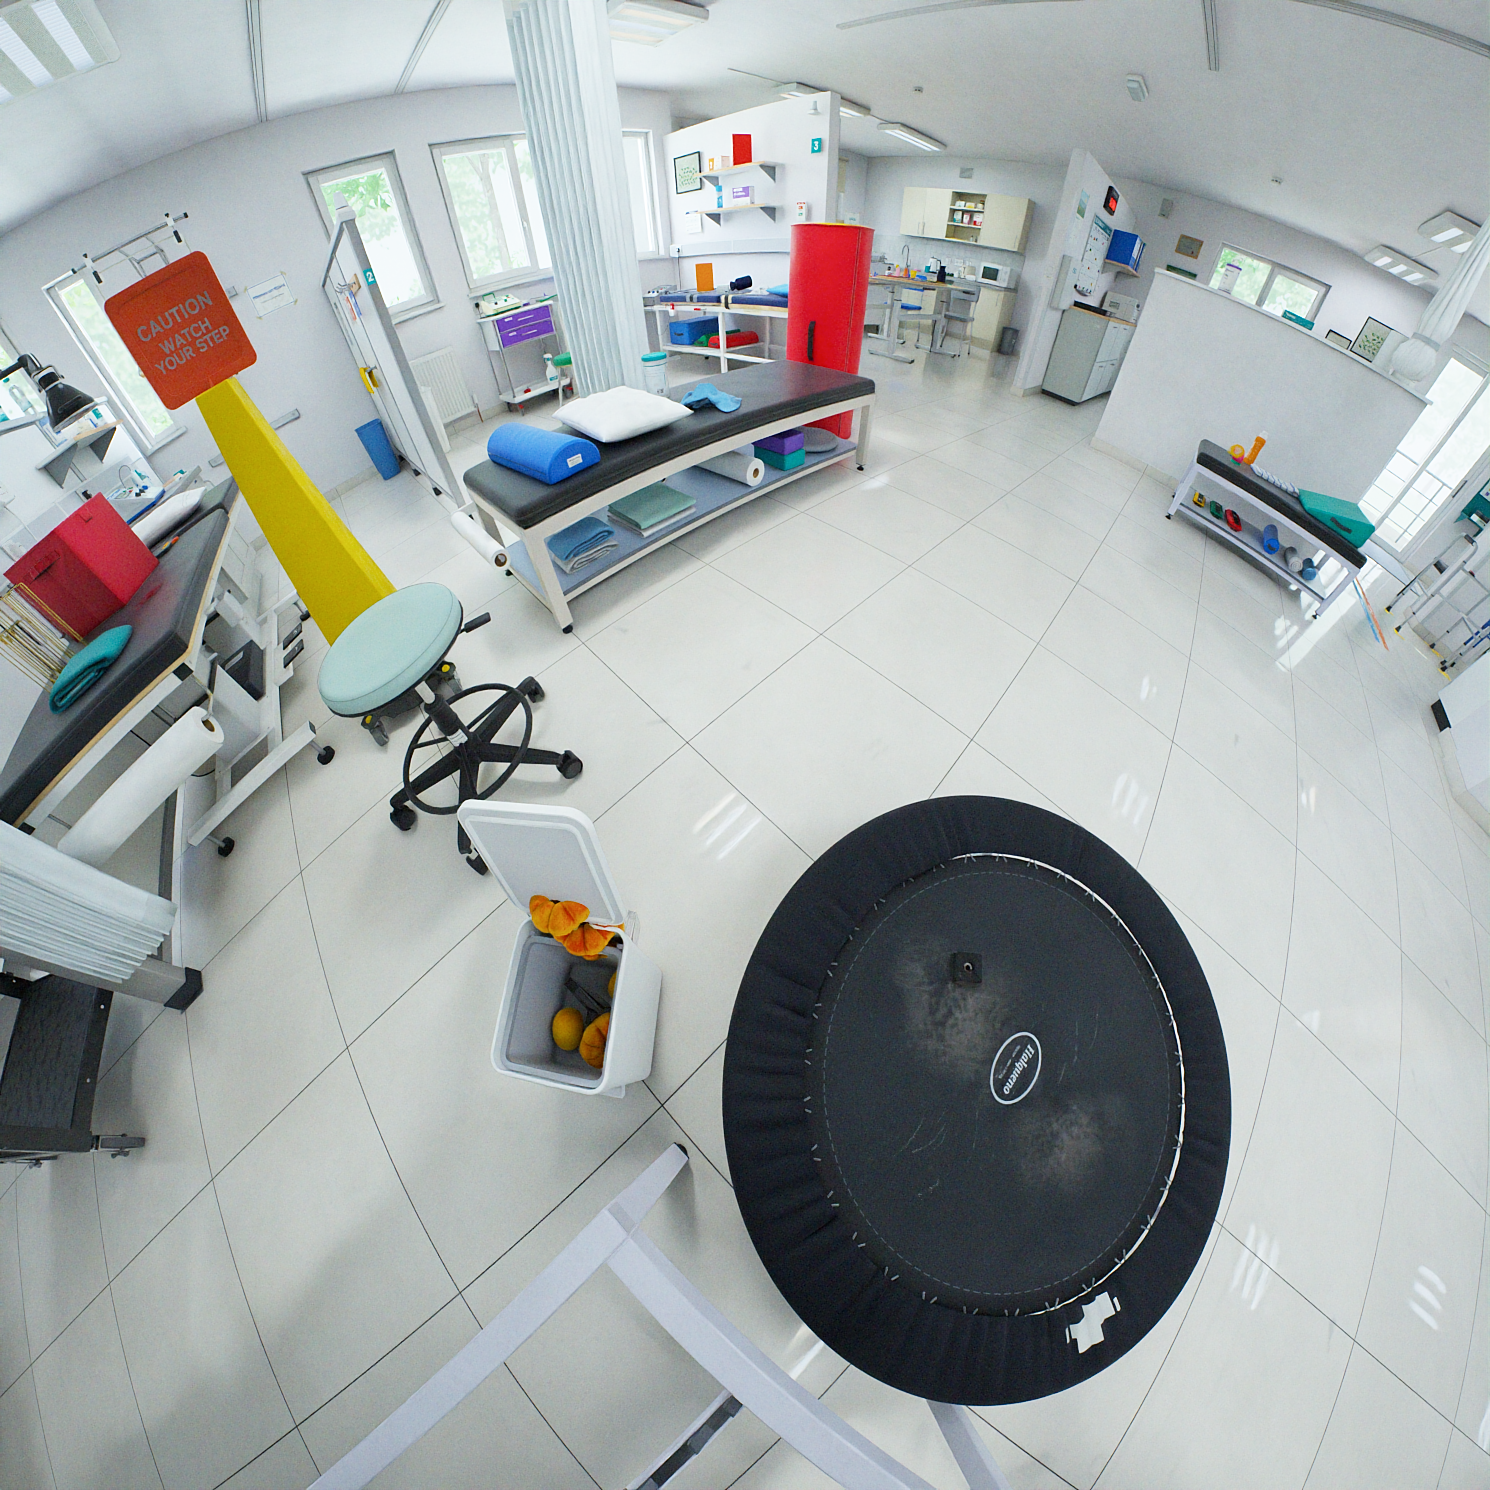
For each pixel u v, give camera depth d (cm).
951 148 336.0
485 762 121.2
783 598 156.6
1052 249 242.1
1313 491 174.5
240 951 87.0
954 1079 61.3
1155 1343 44.4
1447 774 109.8
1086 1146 53.2
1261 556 185.1
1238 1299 44.4
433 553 191.9
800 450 188.0
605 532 149.0
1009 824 82.9
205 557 79.6
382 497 250.4
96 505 57.2
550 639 148.6
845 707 129.2
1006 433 275.1
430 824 110.4
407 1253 57.2
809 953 71.5
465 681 139.6
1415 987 68.5
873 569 166.8
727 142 226.9
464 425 317.7
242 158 92.8
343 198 82.2
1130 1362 43.6
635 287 150.2
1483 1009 57.4
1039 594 161.7
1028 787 114.1
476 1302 54.2
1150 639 149.9
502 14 90.2
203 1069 68.6
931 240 468.8
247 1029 76.3
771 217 254.0
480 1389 45.1
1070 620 153.5
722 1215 66.6
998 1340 38.8
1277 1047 70.7
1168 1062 58.1
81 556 53.7
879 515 191.3
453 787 116.8
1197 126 126.6
